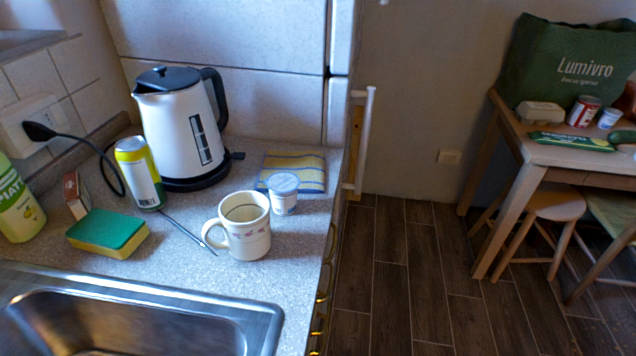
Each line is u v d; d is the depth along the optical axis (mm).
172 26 748
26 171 647
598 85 1264
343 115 820
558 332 1435
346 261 1688
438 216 1973
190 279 537
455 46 1507
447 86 1622
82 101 756
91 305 520
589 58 1225
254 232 527
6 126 566
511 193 1325
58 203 662
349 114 924
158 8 728
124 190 650
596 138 1182
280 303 510
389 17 1476
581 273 1686
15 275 528
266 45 742
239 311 495
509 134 1426
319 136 868
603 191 1494
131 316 521
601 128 1304
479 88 1605
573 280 1651
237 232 520
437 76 1600
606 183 1203
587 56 1224
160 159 668
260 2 689
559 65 1248
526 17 1314
